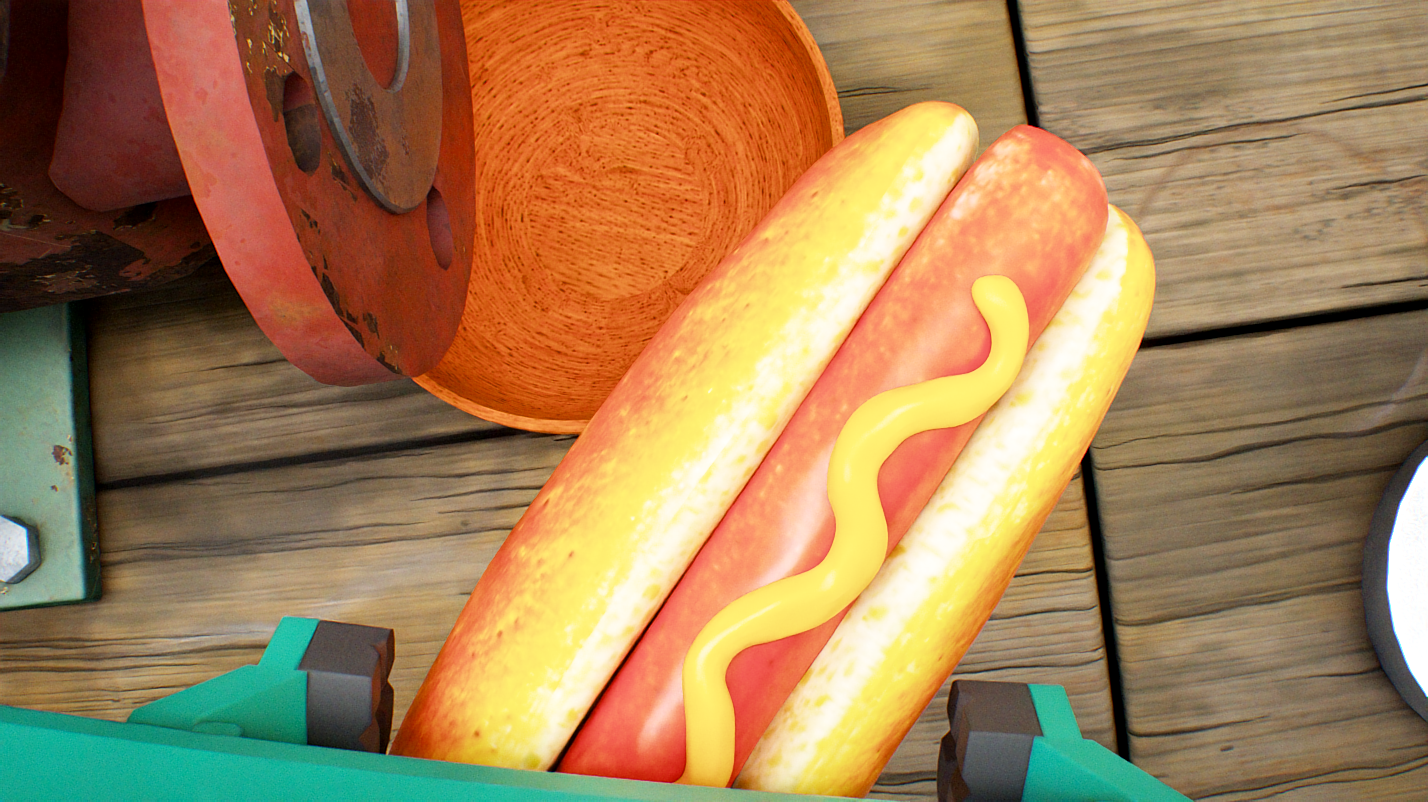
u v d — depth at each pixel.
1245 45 0.430
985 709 0.222
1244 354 0.419
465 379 0.407
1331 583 0.408
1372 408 0.413
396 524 0.446
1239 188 0.425
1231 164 0.426
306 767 0.176
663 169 0.440
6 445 0.454
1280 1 0.430
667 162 0.440
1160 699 0.411
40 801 0.164
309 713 0.216
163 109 0.312
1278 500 0.413
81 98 0.311
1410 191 0.418
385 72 0.339
